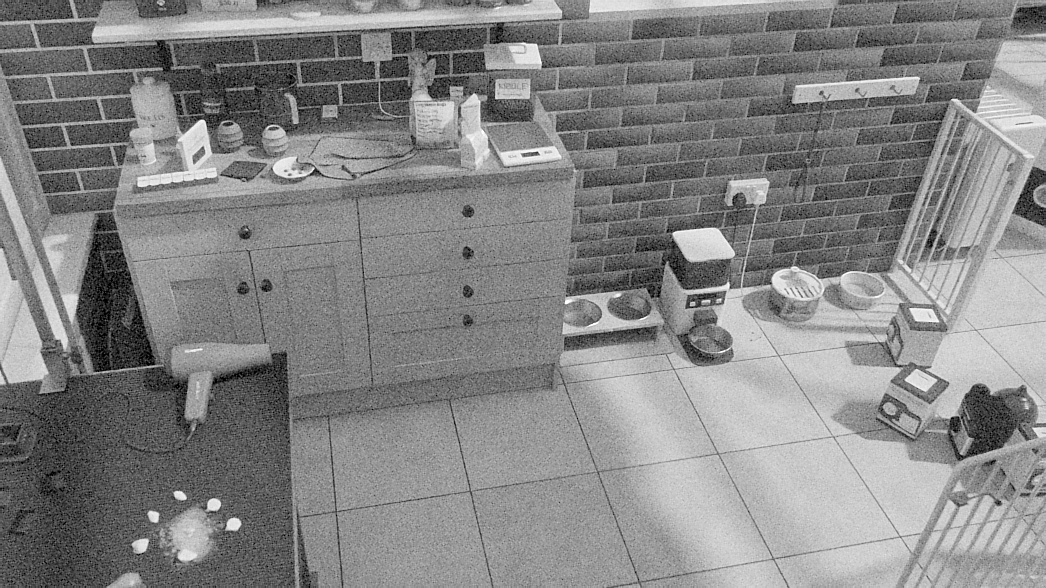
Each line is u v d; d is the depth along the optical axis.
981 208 3.597
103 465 1.746
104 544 1.605
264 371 1.963
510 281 2.721
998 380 3.194
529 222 2.607
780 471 2.832
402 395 2.981
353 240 2.516
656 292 3.494
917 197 3.462
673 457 2.864
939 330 3.121
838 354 3.278
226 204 2.344
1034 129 3.409
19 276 1.783
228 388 1.919
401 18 2.388
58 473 1.725
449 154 2.532
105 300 2.868
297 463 2.798
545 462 2.831
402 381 2.876
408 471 2.786
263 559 1.588
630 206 3.209
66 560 1.577
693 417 3.005
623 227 3.260
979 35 3.084
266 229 2.432
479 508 2.683
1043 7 6.146
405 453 2.843
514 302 2.775
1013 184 2.973
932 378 2.912
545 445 2.887
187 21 2.327
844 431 2.976
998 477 2.841
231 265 2.477
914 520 2.698
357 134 2.607
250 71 2.619
